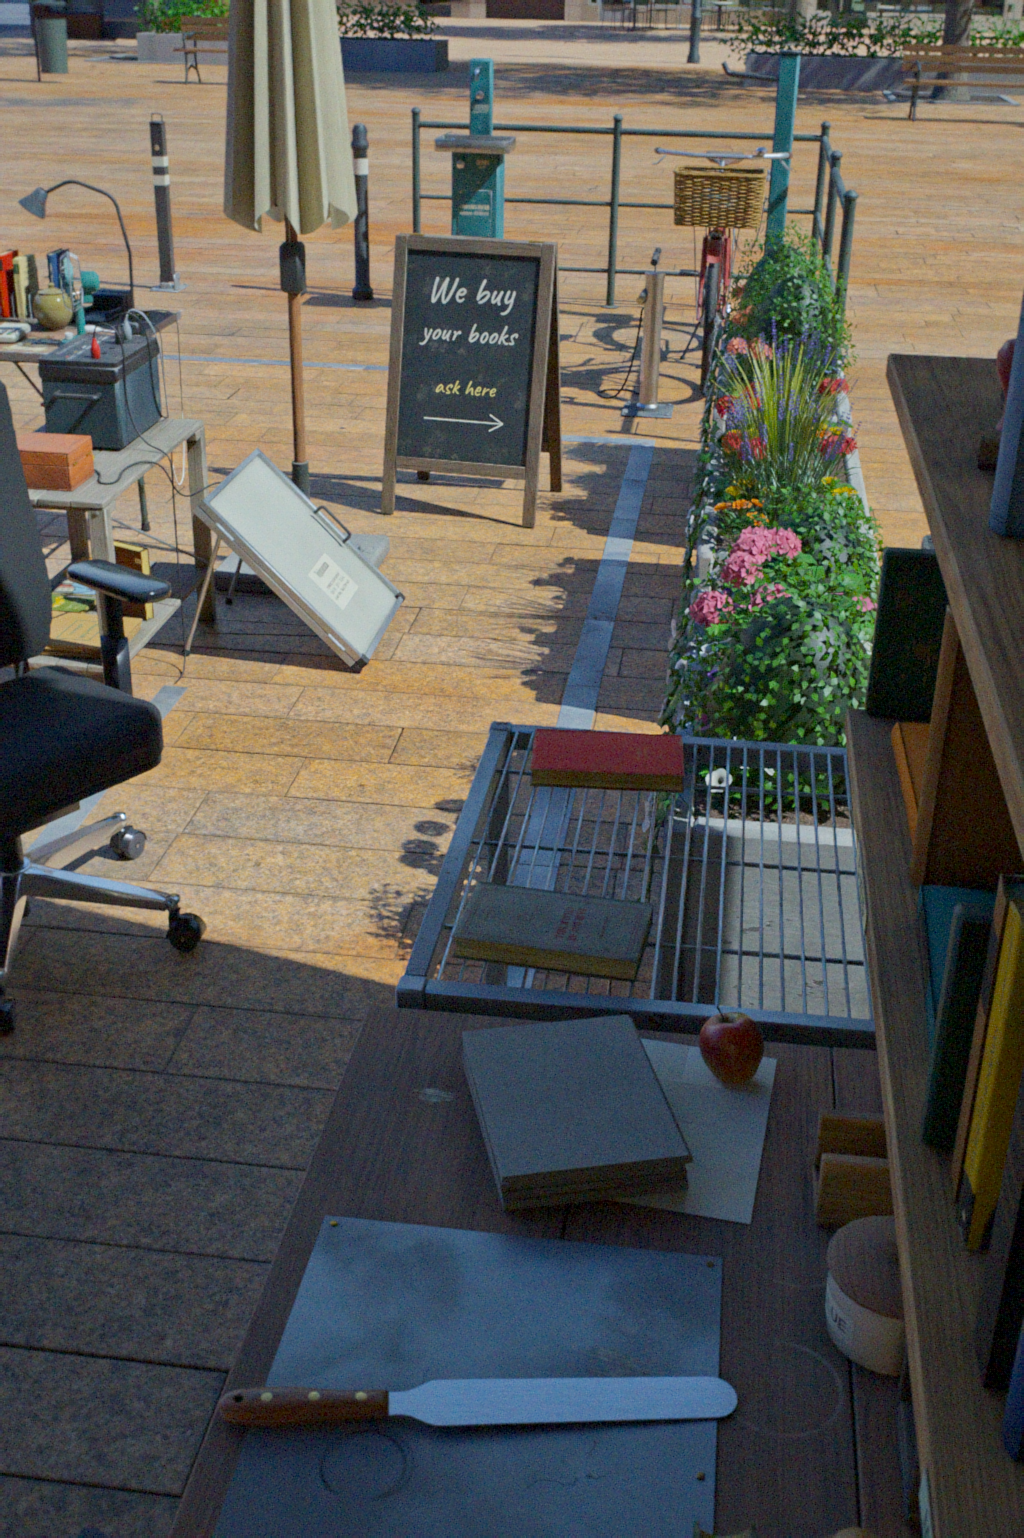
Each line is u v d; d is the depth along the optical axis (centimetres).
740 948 178.0
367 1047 160.3
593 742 218.0
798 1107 153.5
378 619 485.6
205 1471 115.4
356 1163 145.0
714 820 285.4
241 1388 122.1
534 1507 113.2
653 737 219.8
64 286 516.1
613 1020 158.1
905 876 119.7
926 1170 90.7
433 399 580.0
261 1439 117.9
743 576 315.5
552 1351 125.9
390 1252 135.0
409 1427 119.1
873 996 108.1
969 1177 84.7
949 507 95.6
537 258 562.1
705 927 291.2
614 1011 167.5
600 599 518.7
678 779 210.7
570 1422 119.8
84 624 436.2
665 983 297.2
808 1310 130.5
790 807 292.1
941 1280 83.1
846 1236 127.7
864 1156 142.6
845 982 172.6
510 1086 148.7
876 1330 122.6
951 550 88.8
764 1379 124.0
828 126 890.4
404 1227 137.7
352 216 490.2
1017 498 89.9
